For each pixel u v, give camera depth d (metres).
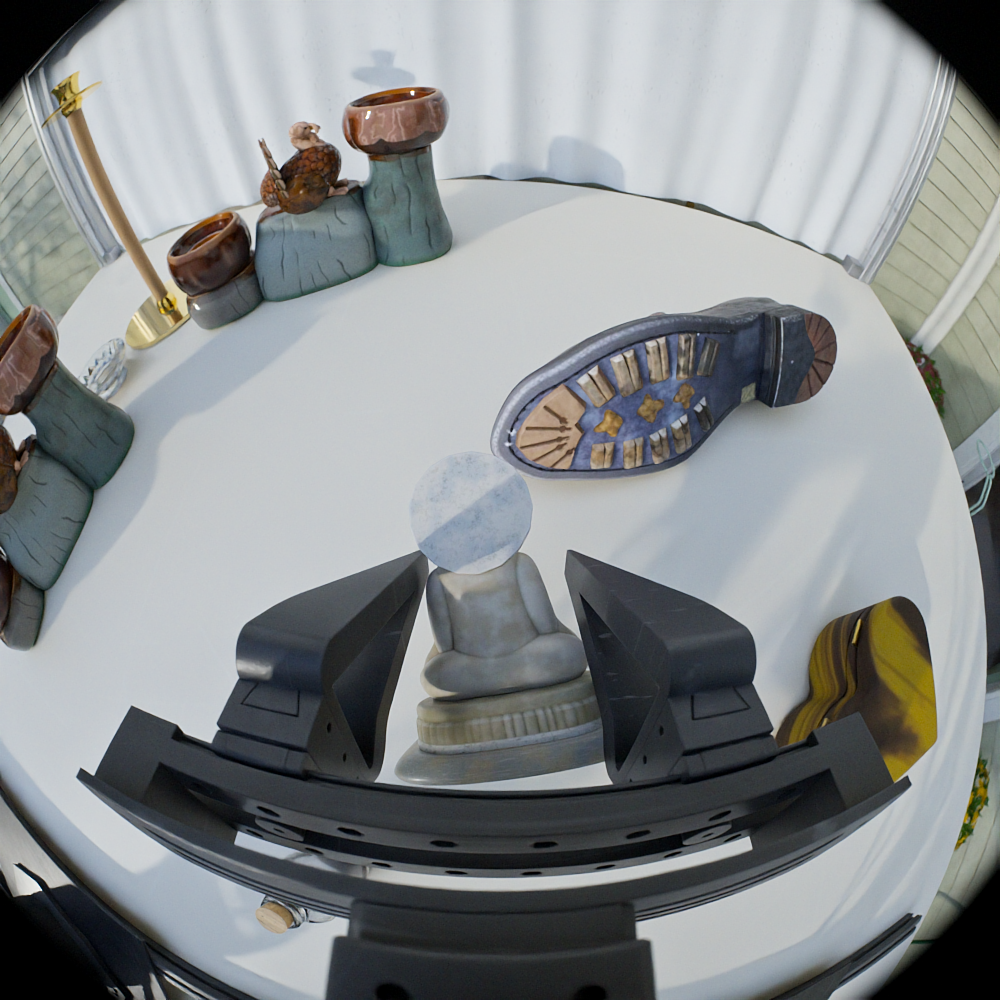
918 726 0.126
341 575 0.251
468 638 0.125
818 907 0.121
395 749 0.208
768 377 0.256
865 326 0.374
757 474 0.279
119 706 0.200
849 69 0.139
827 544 0.254
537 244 0.392
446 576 0.132
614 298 0.355
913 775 0.157
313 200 0.276
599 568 0.119
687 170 0.421
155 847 0.152
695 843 0.057
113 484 0.279
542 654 0.120
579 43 0.267
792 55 0.176
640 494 0.272
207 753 0.052
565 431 0.229
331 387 0.312
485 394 0.306
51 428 0.204
